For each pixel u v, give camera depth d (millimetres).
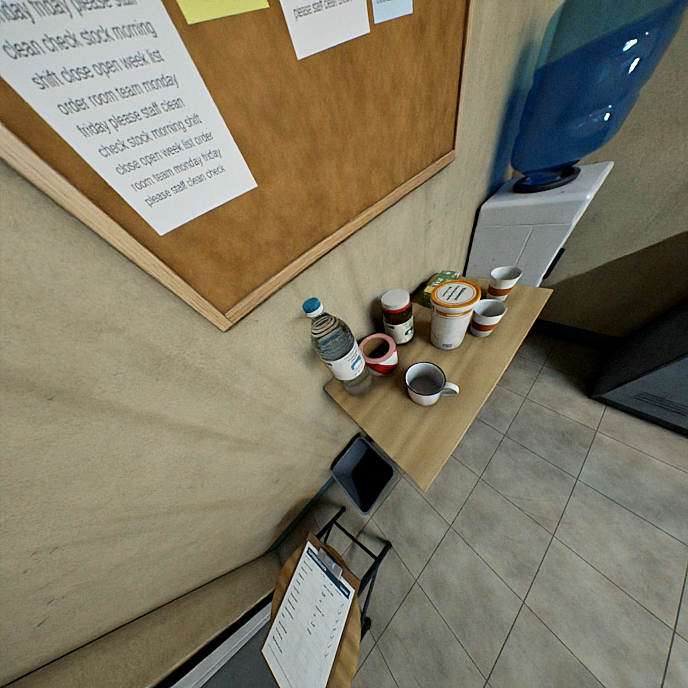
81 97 129
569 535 660
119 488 291
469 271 897
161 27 136
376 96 267
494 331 457
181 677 508
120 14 124
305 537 967
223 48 160
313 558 559
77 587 316
